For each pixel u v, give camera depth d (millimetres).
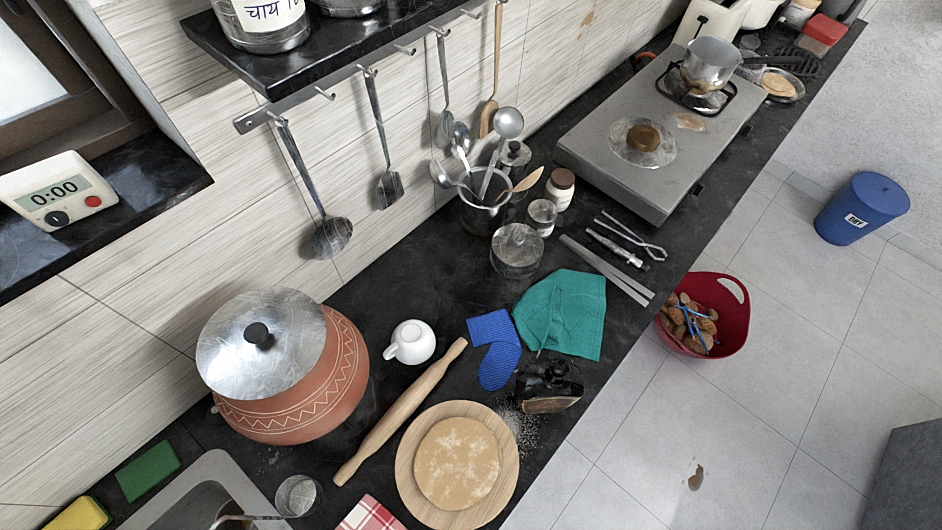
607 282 1075
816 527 1606
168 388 767
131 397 712
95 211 518
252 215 678
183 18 452
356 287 1008
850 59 1968
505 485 794
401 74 742
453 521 758
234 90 538
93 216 519
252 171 630
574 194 1211
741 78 1391
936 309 2154
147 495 767
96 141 551
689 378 1857
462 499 772
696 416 1777
